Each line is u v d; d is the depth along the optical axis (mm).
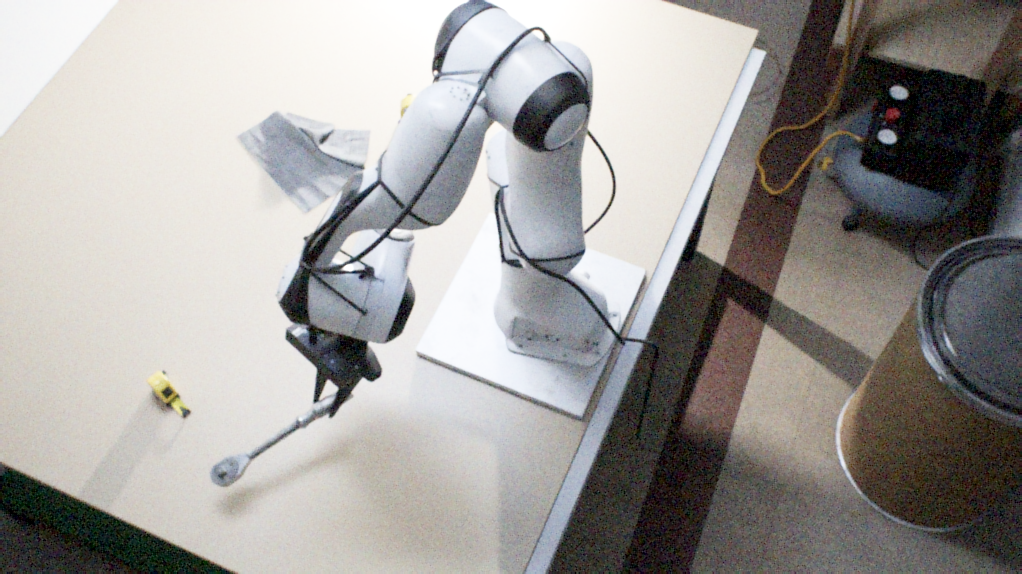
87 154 2067
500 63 1219
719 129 2082
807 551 2505
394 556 1656
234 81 2157
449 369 1820
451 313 1857
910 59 2929
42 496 2351
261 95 2138
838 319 2821
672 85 2137
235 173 2039
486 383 1806
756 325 2815
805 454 2629
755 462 2620
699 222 2746
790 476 2600
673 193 2002
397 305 1426
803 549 2508
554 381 1788
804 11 3392
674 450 2638
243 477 1725
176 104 2128
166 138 2085
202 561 2272
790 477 2599
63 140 2085
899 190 2737
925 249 2929
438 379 1811
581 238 1503
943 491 2324
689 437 2656
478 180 2023
